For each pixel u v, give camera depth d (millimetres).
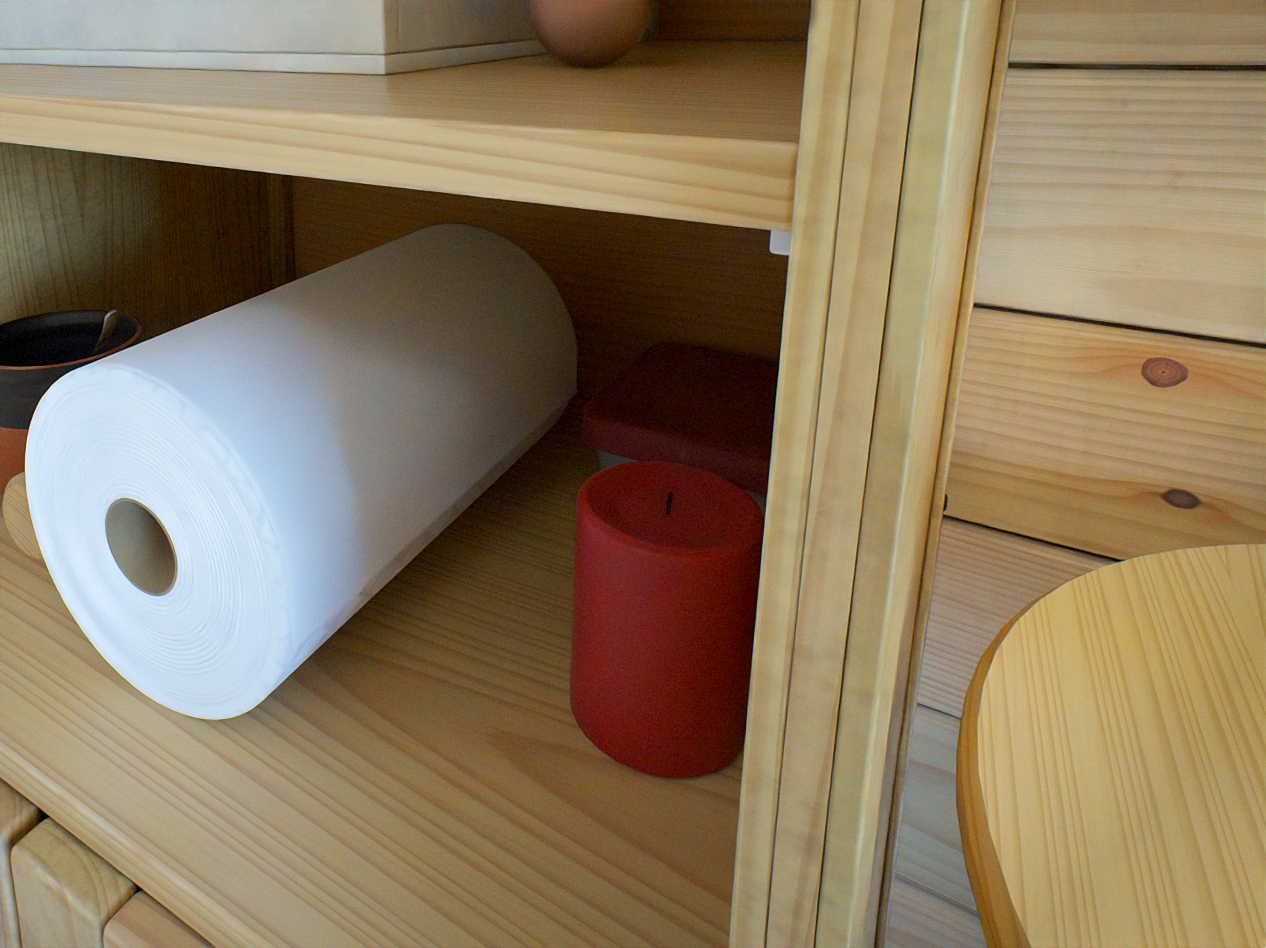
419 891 308
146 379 349
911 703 564
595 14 314
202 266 771
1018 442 567
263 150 226
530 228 698
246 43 352
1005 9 461
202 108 235
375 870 315
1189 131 490
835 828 165
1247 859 280
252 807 341
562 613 446
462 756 362
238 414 347
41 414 393
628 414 513
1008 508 578
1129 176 508
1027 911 264
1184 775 308
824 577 156
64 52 417
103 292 688
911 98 134
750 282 612
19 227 622
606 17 314
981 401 573
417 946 290
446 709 387
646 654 338
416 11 330
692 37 570
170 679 383
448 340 453
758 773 172
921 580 545
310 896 307
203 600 358
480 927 295
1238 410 504
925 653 626
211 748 368
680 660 335
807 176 144
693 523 352
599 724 359
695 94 238
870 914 463
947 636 616
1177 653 364
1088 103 511
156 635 382
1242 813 295
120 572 386
